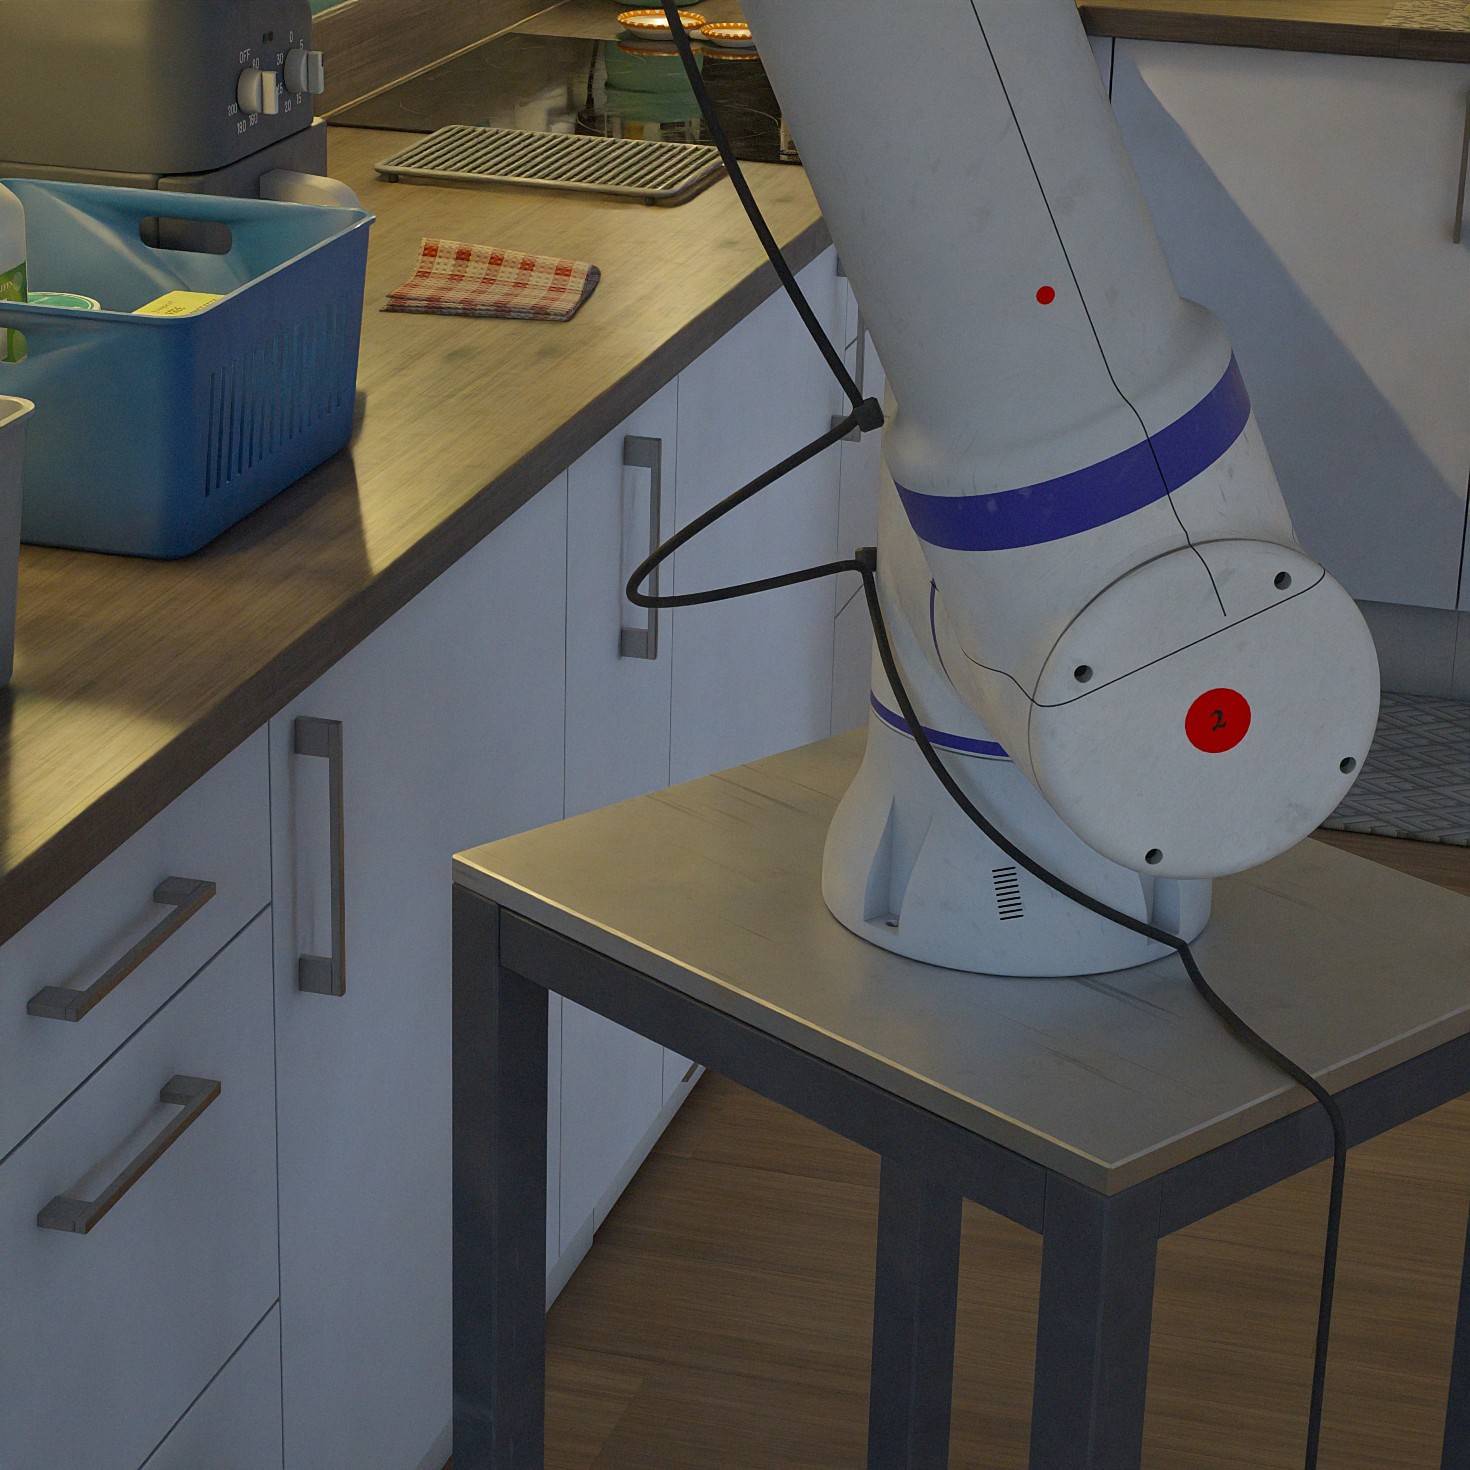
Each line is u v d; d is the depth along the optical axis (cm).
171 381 233.9
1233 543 153.9
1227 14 458.0
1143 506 152.6
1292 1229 348.4
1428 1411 317.7
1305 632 155.3
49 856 194.4
